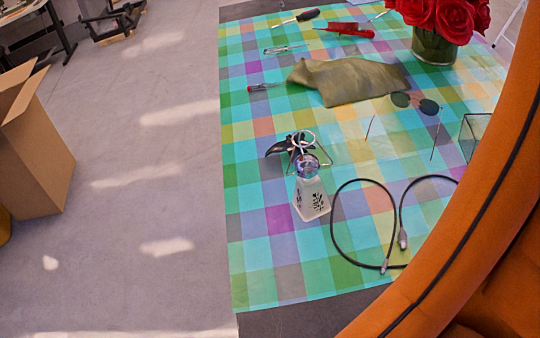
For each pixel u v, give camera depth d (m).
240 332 0.560
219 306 1.390
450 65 0.926
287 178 0.752
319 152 0.784
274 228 0.680
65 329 1.367
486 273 0.317
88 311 1.426
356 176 0.728
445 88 0.864
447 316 0.331
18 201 1.723
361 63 0.909
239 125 0.878
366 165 0.742
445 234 0.313
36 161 1.648
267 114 0.888
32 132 1.637
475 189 0.276
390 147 0.763
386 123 0.811
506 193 0.251
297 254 0.638
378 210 0.669
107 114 2.360
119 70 2.741
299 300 0.582
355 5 1.222
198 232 1.635
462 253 0.296
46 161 1.752
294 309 0.574
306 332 0.544
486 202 0.263
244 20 1.247
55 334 1.350
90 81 2.734
